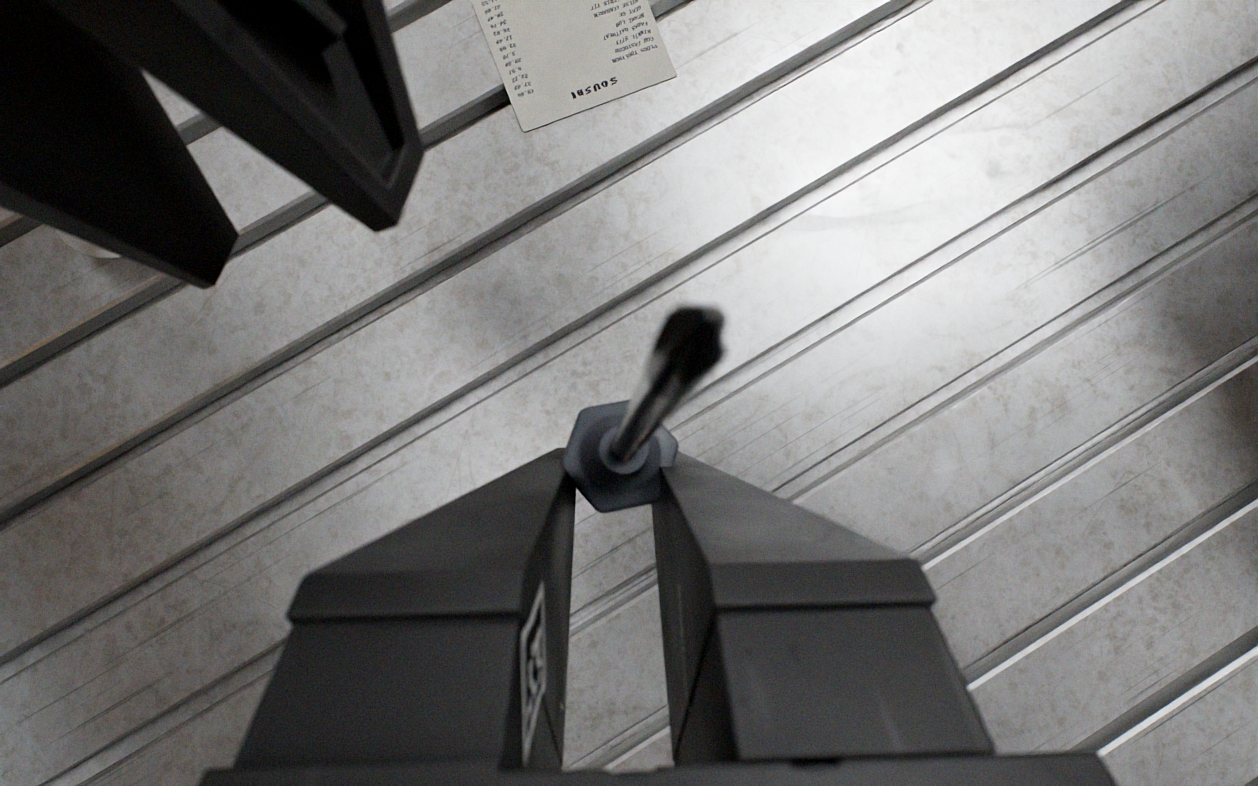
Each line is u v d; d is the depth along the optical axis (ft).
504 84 0.823
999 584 0.812
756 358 0.821
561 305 0.813
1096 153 0.848
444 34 0.826
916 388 0.822
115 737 0.768
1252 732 0.812
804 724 0.170
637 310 0.816
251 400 0.794
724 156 0.829
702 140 0.830
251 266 0.803
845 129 0.836
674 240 0.822
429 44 0.825
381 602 0.191
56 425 0.785
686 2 0.879
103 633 0.774
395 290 0.820
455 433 0.800
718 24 0.838
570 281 0.815
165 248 0.298
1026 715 0.804
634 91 0.828
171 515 0.784
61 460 0.783
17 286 0.792
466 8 0.829
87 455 0.784
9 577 0.774
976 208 0.837
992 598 0.811
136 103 0.288
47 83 0.261
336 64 0.198
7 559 0.775
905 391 0.821
